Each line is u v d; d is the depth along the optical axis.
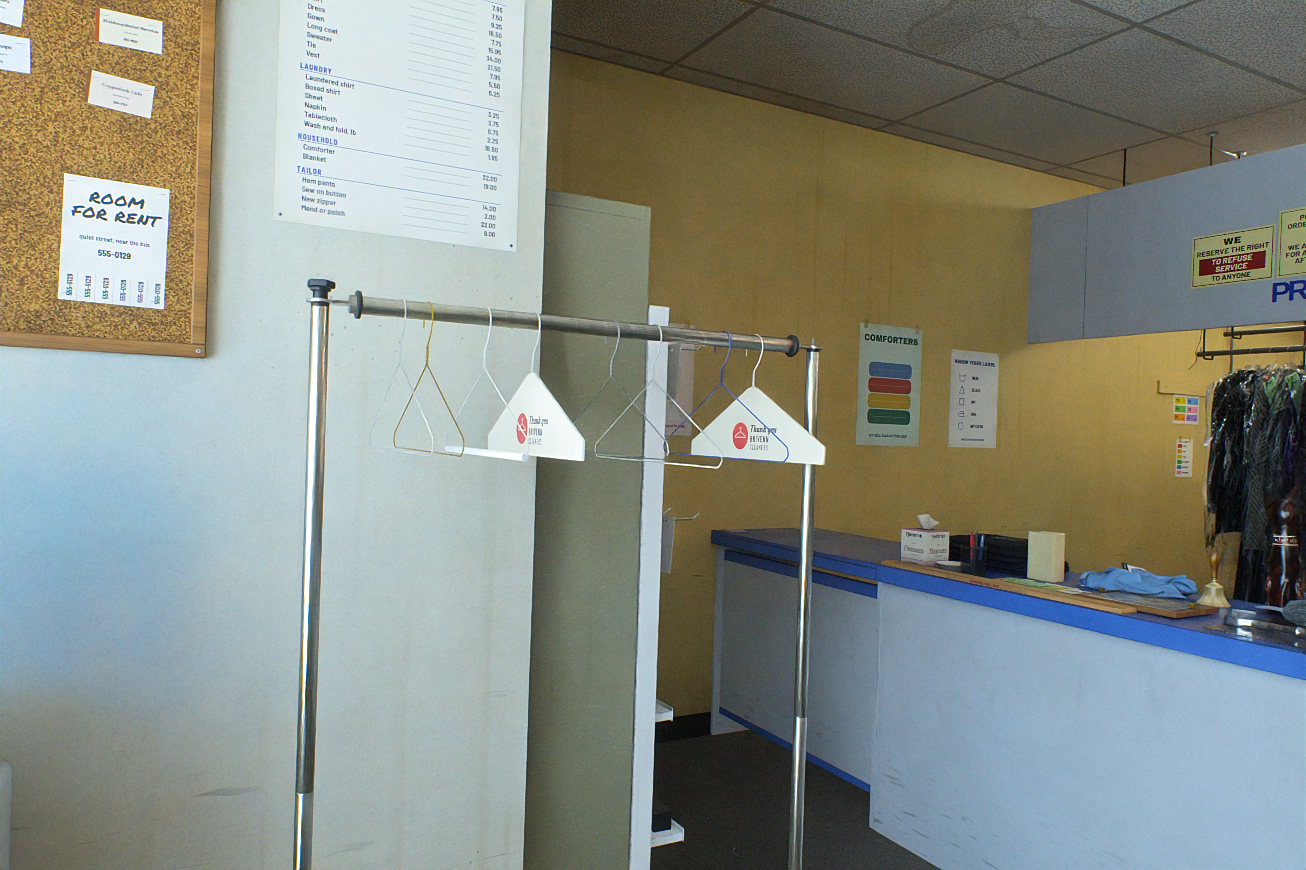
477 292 1.682
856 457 4.411
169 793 1.454
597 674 1.894
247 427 1.498
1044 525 5.088
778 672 3.649
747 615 3.852
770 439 1.593
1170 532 5.664
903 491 4.565
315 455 1.274
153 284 1.416
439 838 1.669
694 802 3.280
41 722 1.368
